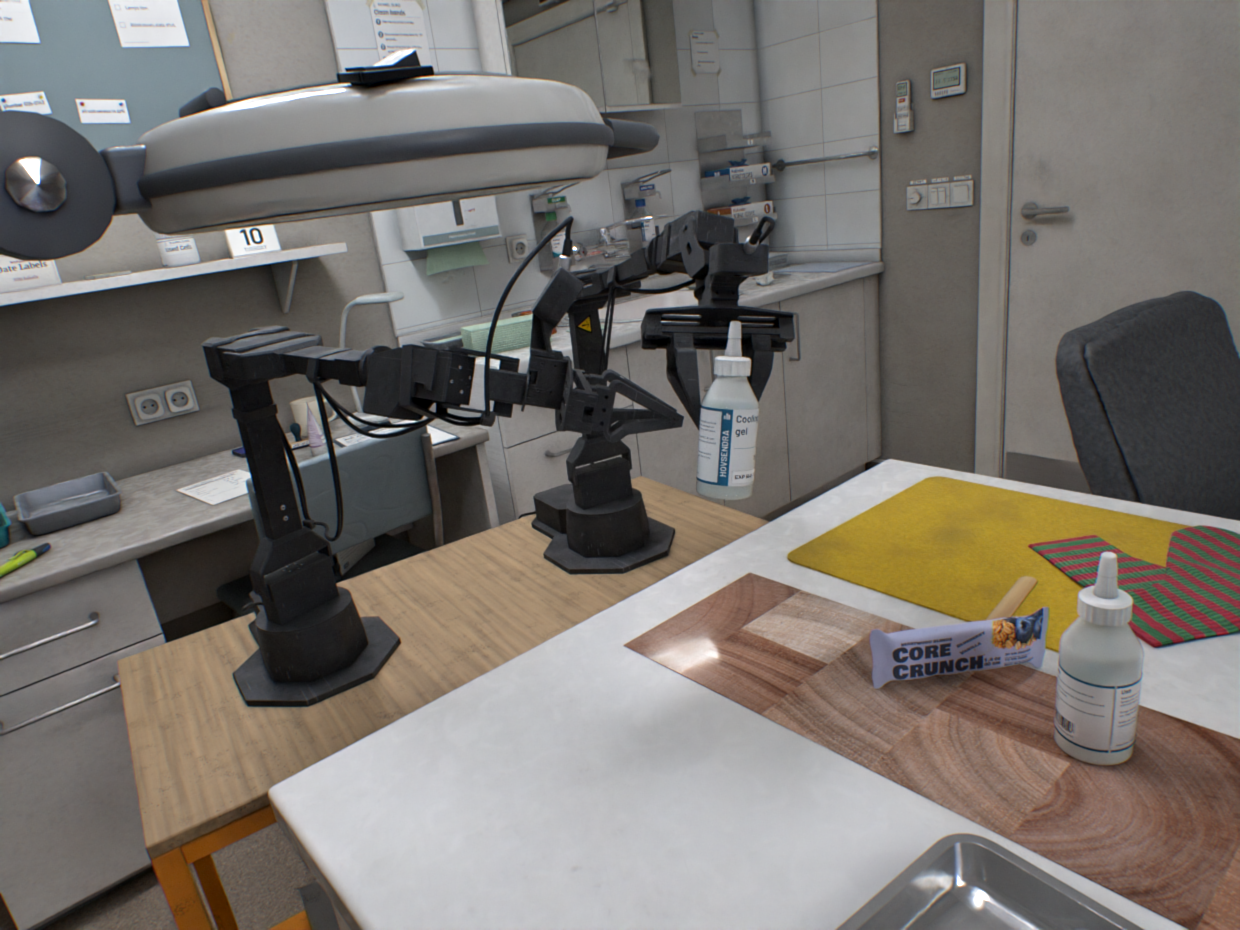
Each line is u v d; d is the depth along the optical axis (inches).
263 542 39.87
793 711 28.25
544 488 87.36
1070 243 99.79
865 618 33.36
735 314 31.46
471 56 94.79
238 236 77.35
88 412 76.48
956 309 113.61
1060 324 103.57
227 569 84.84
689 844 23.22
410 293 95.02
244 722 38.37
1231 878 19.85
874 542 39.68
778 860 22.27
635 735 28.19
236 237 77.26
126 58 73.22
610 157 17.26
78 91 71.37
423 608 47.23
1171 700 26.31
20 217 10.60
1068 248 100.13
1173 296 57.89
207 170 10.60
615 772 26.52
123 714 62.84
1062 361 51.35
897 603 34.23
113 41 72.37
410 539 99.95
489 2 91.15
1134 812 22.17
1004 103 100.23
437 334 97.93
